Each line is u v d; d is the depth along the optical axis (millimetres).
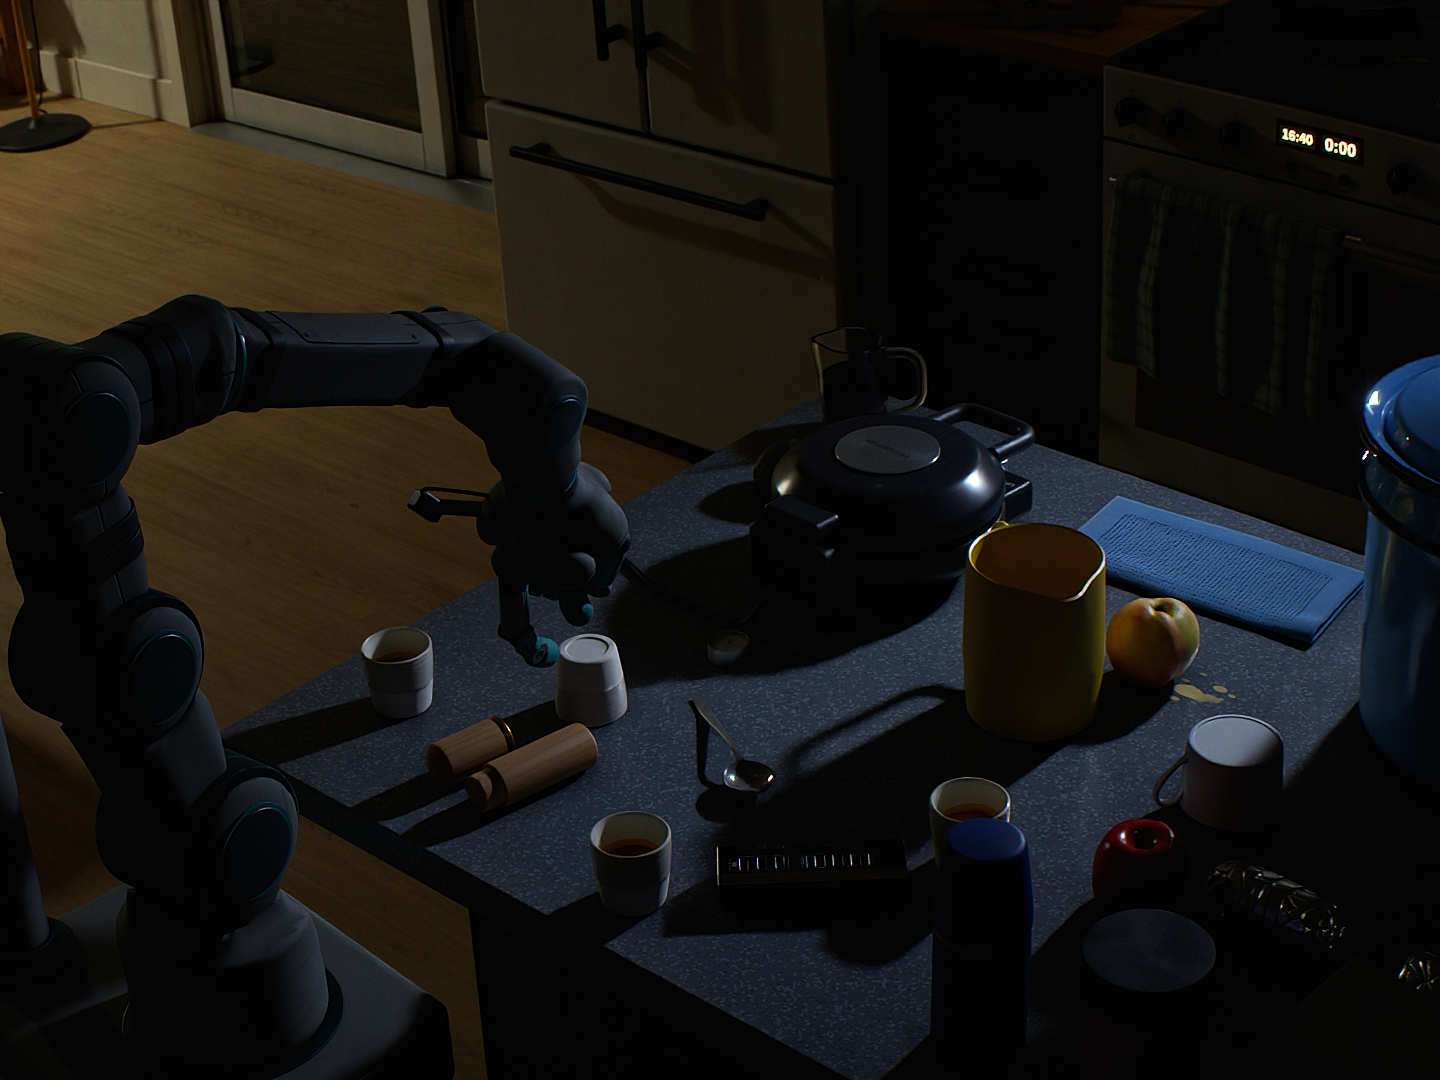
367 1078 1851
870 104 3961
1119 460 3855
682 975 1852
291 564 4423
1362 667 1968
